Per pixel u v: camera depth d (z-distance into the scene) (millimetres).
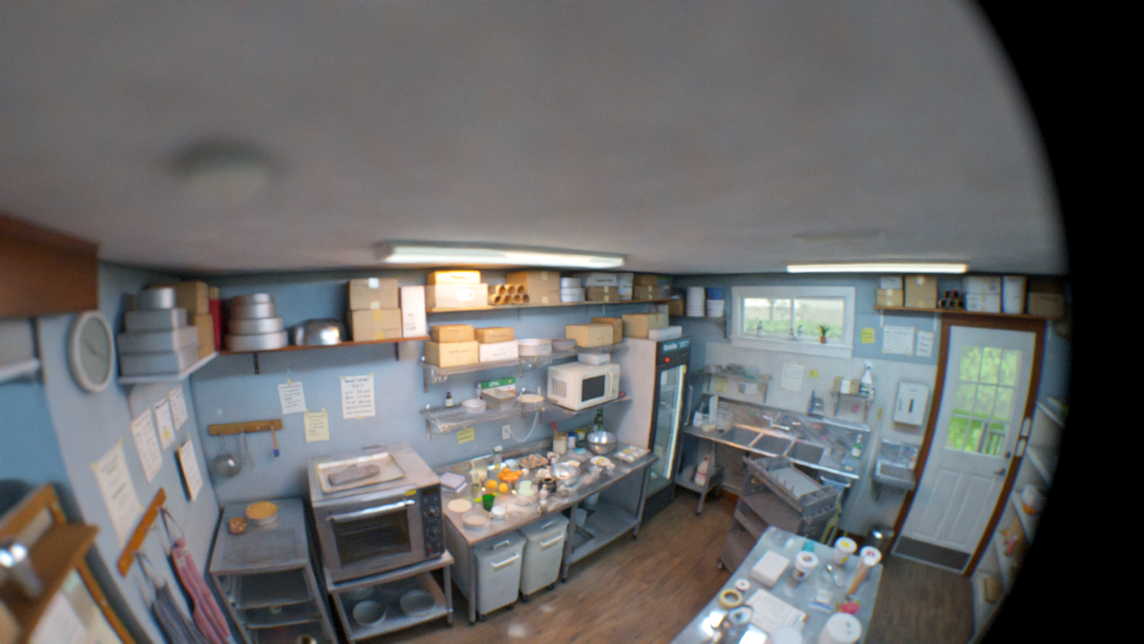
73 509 503
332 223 809
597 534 2415
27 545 300
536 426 2806
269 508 1733
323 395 2067
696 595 1690
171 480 1185
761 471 1585
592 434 2760
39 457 463
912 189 242
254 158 361
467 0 163
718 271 2607
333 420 2100
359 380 2160
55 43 84
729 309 2857
